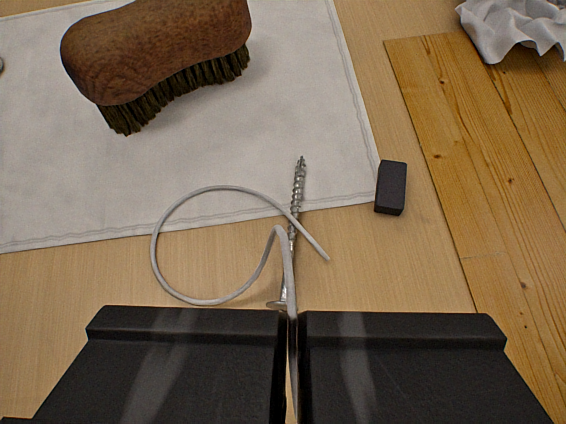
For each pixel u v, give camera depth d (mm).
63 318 246
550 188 260
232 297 229
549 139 278
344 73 319
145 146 300
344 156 284
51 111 324
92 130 311
